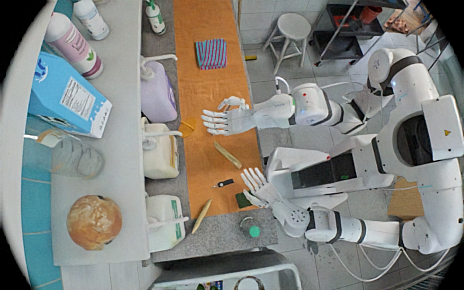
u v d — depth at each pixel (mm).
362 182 711
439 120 362
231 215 900
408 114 461
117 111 438
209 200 856
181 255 854
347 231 644
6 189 77
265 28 1977
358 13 1758
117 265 608
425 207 433
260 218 902
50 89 270
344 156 846
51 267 352
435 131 366
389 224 655
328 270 1693
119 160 414
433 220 409
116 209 368
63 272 382
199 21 1127
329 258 1716
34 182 353
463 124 2100
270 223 899
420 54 2289
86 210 334
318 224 644
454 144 338
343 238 651
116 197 397
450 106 348
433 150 365
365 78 2143
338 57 1981
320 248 1733
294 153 1518
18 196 84
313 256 1716
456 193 379
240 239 879
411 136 483
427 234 421
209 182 926
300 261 1703
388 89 555
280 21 1709
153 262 911
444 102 357
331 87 2093
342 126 704
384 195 1860
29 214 327
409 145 484
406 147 491
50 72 264
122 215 390
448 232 381
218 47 1065
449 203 381
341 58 2003
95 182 402
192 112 999
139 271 752
